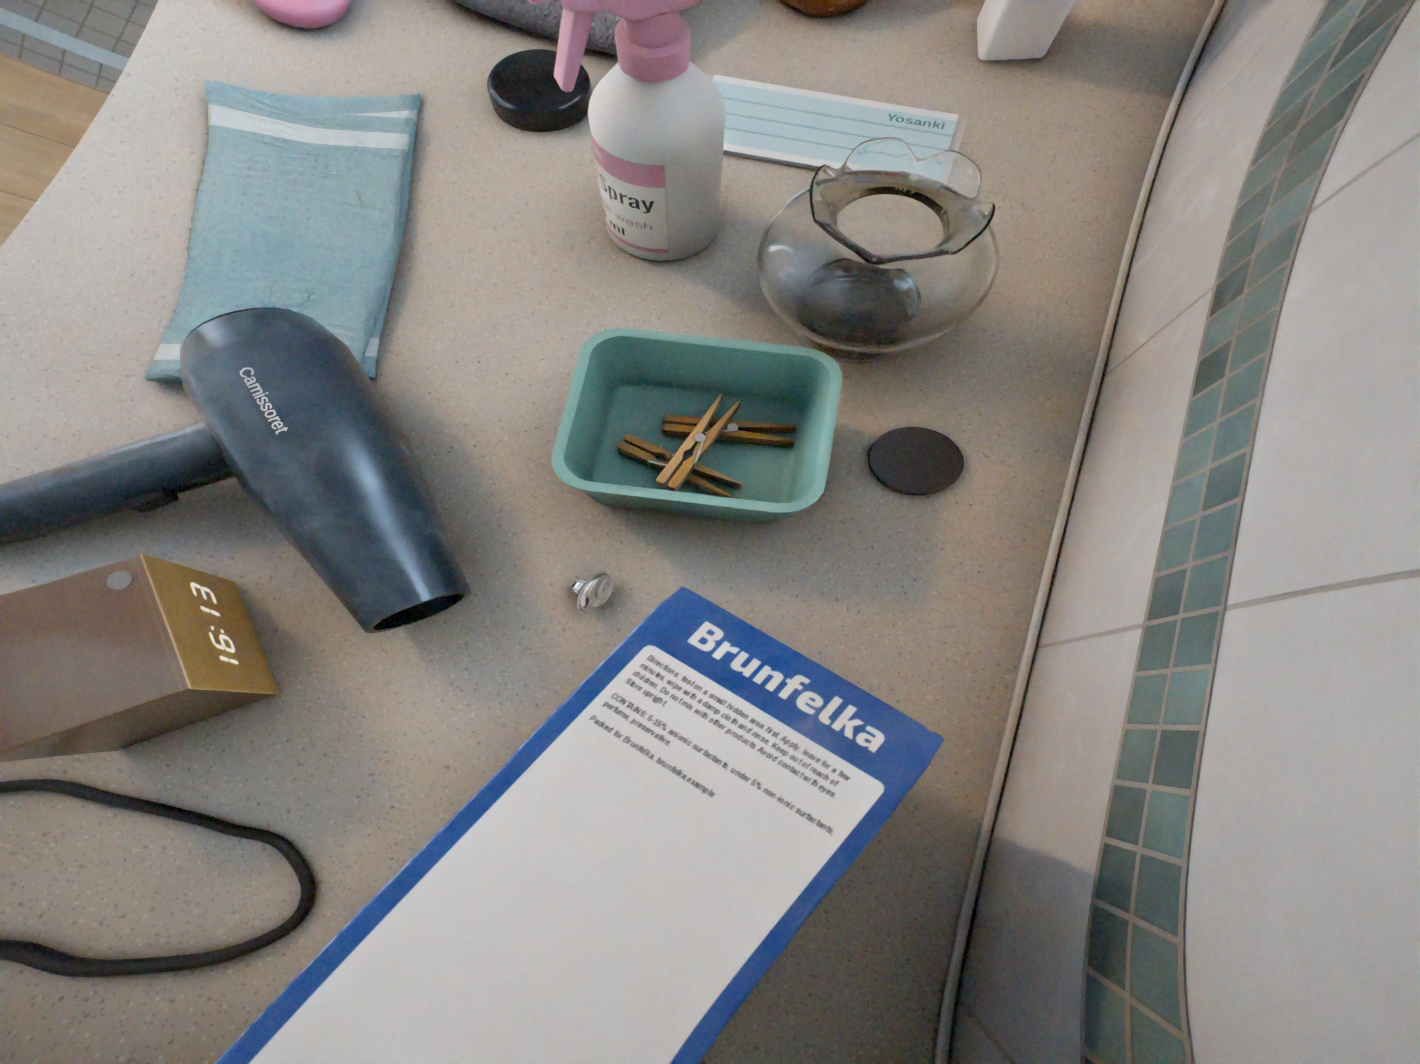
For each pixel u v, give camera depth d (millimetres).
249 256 506
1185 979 248
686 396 482
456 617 442
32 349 495
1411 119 314
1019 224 529
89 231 522
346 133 537
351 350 484
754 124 550
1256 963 226
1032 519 463
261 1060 217
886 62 573
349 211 517
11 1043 385
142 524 459
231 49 570
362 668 433
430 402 485
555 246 522
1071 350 499
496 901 227
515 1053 216
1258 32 493
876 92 565
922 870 402
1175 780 276
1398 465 234
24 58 1681
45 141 1631
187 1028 382
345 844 404
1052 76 569
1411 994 194
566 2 345
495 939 224
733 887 228
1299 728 232
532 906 226
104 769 416
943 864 403
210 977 387
